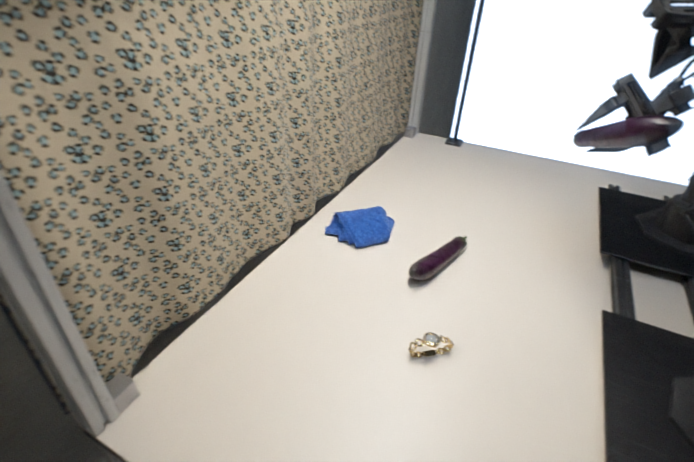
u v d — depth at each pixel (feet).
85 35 1.556
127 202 1.956
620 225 3.371
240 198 2.742
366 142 4.358
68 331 1.621
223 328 2.497
